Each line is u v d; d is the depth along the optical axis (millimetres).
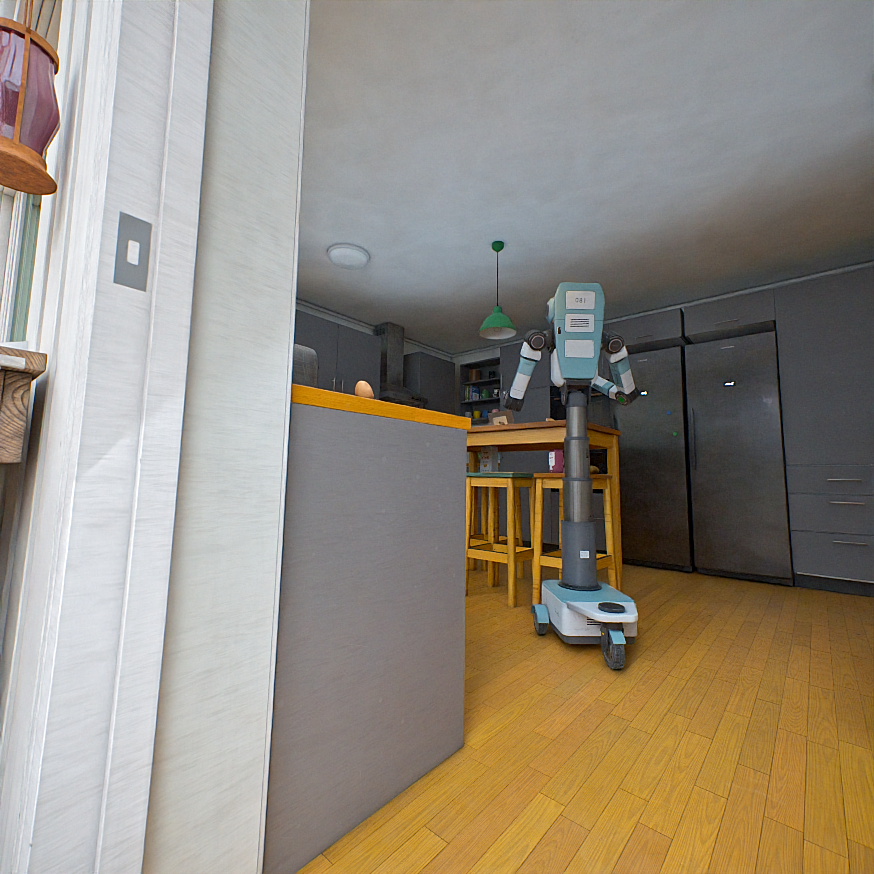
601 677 1614
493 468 3282
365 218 2932
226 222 745
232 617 714
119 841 543
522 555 2610
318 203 2782
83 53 790
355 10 1642
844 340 3034
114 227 585
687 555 3473
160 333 606
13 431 664
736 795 1027
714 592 2907
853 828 943
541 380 4494
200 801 665
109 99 607
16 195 2196
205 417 700
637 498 3753
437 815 944
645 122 2123
